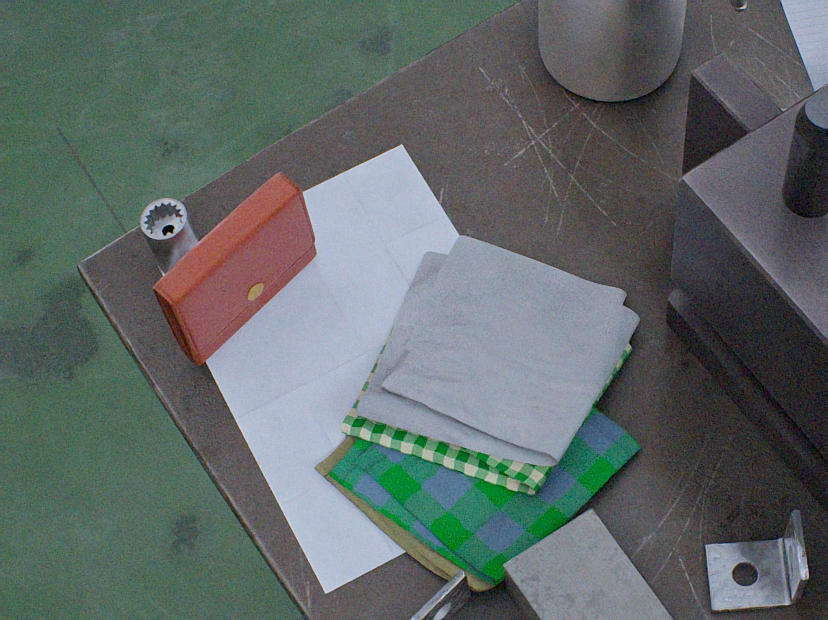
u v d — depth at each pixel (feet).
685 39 3.504
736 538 2.979
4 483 5.646
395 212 3.321
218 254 2.951
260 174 3.377
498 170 3.361
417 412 3.044
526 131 3.404
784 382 2.817
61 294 5.995
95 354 5.873
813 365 2.663
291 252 3.143
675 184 3.333
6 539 5.547
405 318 3.189
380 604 2.941
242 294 3.090
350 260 3.272
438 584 2.956
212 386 3.154
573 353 3.110
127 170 6.242
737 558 2.943
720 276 2.800
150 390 5.799
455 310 3.175
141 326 3.220
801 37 3.497
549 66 3.423
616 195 3.324
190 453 5.680
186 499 5.600
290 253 3.142
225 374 3.164
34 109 6.401
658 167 3.353
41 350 5.888
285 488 3.050
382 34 6.501
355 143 3.404
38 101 6.419
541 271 3.238
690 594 2.932
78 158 6.276
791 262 2.638
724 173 2.720
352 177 3.364
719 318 2.917
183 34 6.544
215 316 3.060
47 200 6.193
